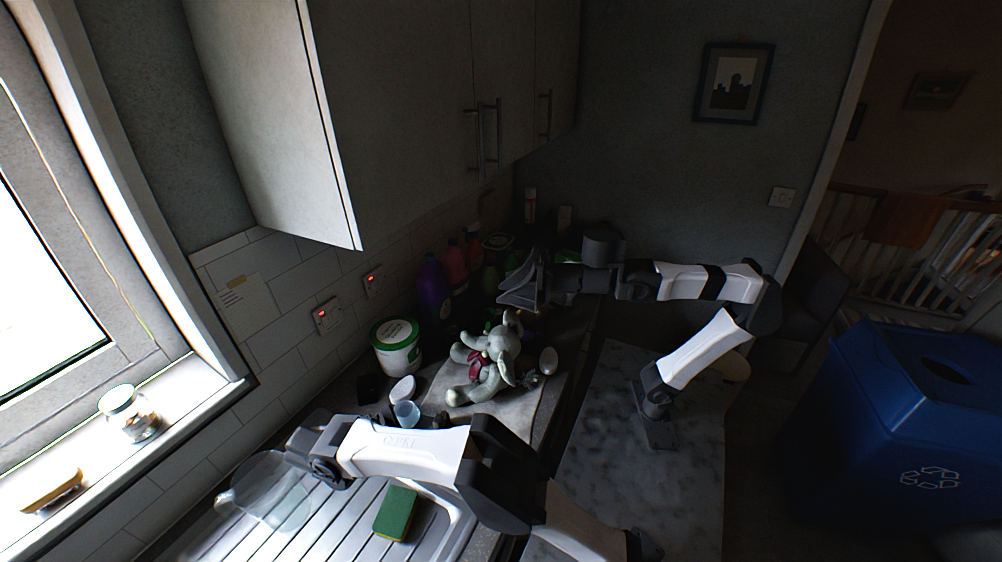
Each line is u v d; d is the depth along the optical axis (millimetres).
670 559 510
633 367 907
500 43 763
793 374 1803
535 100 1033
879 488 908
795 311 1673
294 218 586
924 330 962
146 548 547
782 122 1127
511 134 927
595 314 1788
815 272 1646
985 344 858
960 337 910
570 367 942
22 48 412
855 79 931
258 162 561
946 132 2110
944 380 798
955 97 1997
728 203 1363
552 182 1740
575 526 384
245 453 740
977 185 2097
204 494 657
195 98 525
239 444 723
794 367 1810
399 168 560
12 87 414
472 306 1184
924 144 2220
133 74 438
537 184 1789
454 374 950
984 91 1923
